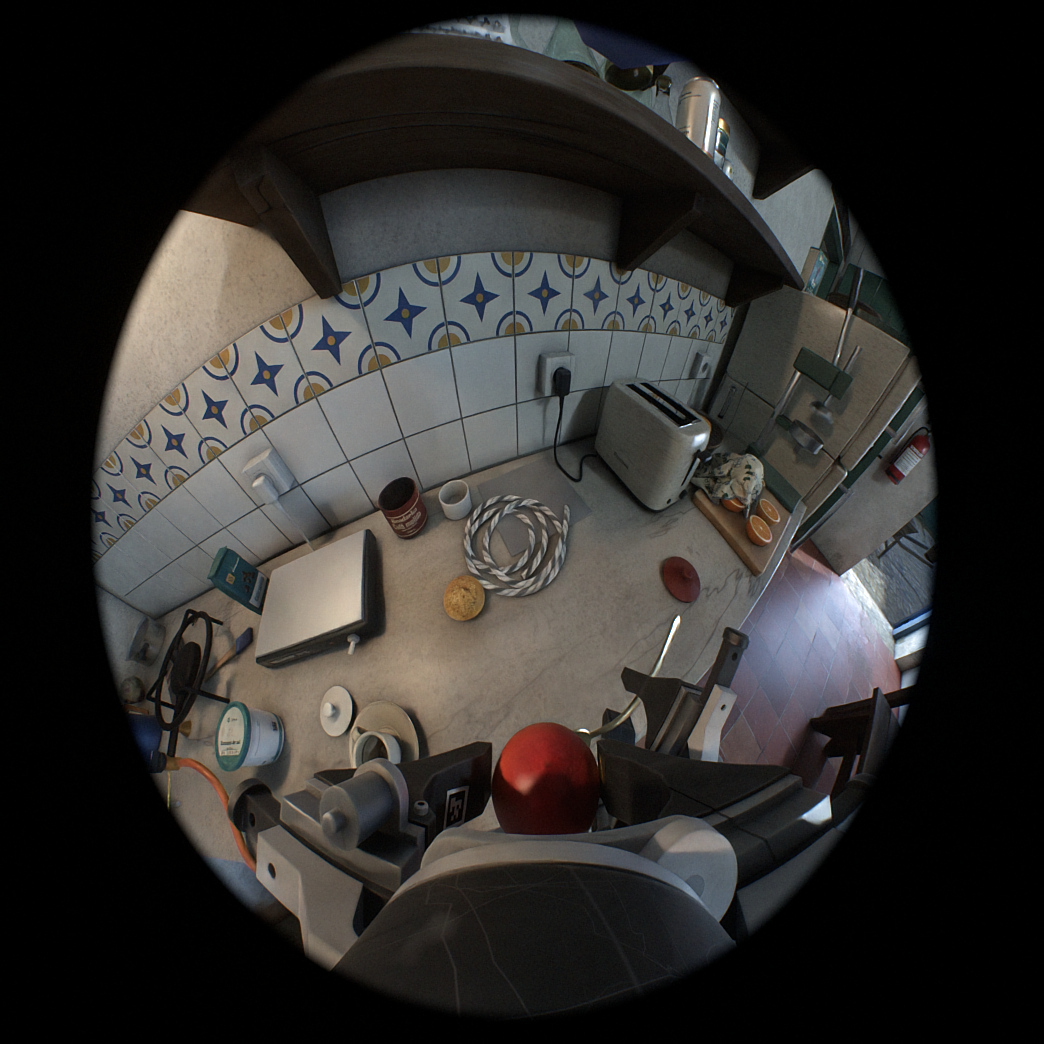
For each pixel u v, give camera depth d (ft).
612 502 1.681
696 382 2.323
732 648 0.232
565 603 1.250
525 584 1.291
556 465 1.946
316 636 0.967
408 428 1.435
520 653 1.102
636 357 1.772
